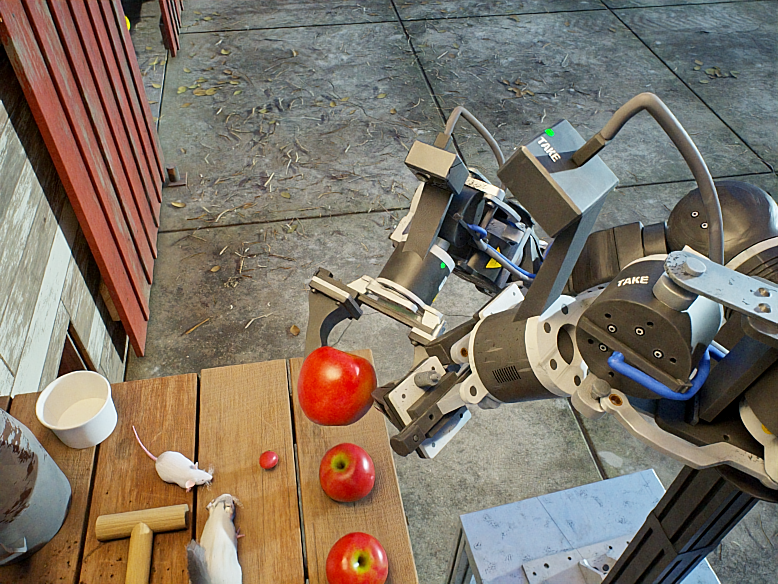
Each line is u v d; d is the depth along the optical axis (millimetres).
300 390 533
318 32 3678
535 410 1908
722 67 3473
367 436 857
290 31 3680
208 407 883
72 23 1652
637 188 2687
